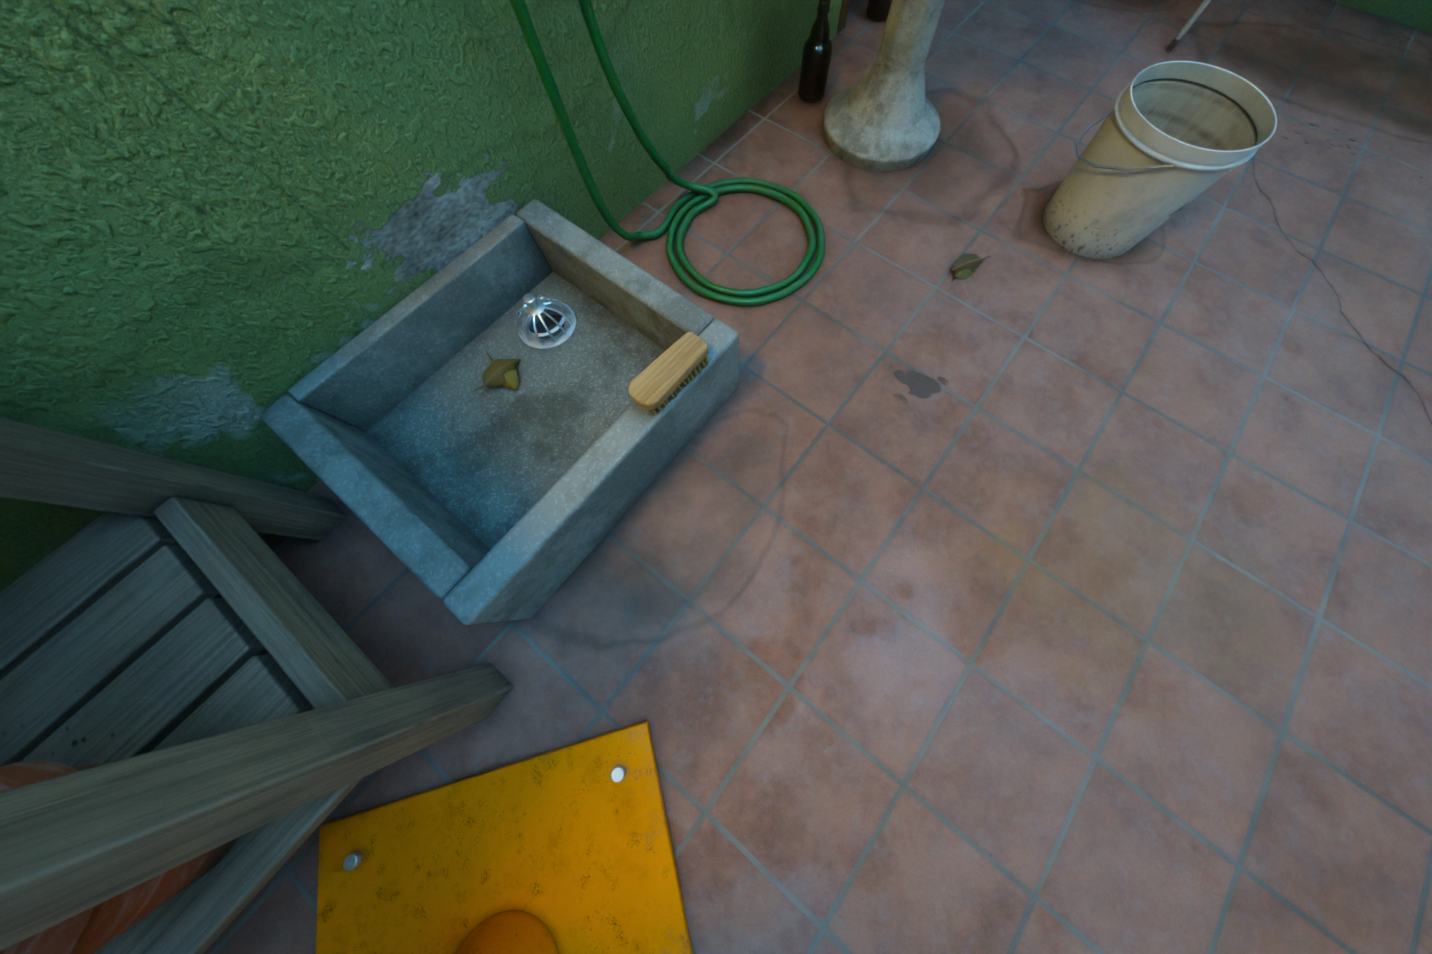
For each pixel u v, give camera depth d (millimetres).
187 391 523
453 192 625
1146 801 572
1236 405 766
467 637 645
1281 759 587
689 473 729
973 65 1088
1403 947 522
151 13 359
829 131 965
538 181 719
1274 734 597
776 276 868
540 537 525
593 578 673
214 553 472
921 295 850
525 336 752
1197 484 718
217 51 396
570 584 670
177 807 252
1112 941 525
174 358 496
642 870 541
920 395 775
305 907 540
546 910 529
